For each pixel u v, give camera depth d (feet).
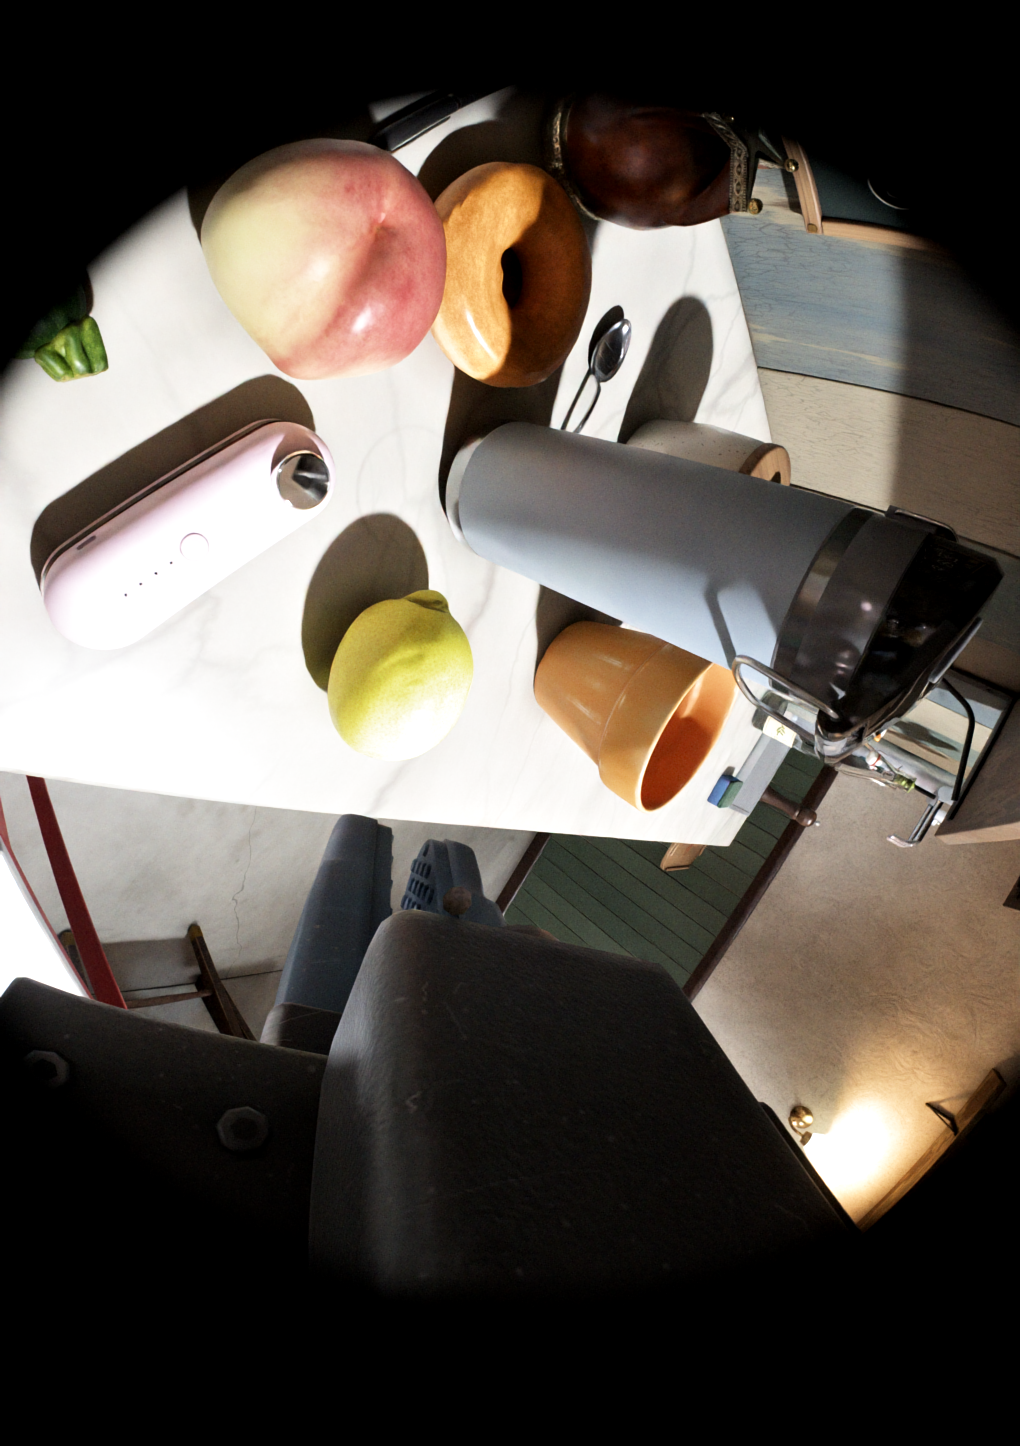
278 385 0.699
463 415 0.939
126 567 0.595
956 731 3.521
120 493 0.621
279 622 0.870
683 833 3.671
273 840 4.921
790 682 0.606
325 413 0.765
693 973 7.327
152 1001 3.784
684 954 7.457
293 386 0.714
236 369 0.651
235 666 0.848
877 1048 6.060
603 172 0.716
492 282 0.728
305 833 5.181
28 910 0.742
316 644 0.941
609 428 1.235
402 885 6.813
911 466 1.577
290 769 1.022
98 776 0.754
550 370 0.900
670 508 0.701
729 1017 6.993
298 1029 0.167
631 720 1.200
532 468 0.837
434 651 0.869
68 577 0.558
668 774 1.532
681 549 0.687
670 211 0.760
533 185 0.686
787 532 0.618
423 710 0.877
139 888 4.071
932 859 6.311
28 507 0.550
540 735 1.653
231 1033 4.001
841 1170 5.815
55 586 0.556
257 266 0.469
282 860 5.115
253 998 5.684
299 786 1.057
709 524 0.668
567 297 0.834
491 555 0.976
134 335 0.547
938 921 6.107
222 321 0.610
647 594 0.741
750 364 1.553
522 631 1.350
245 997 5.579
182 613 0.749
